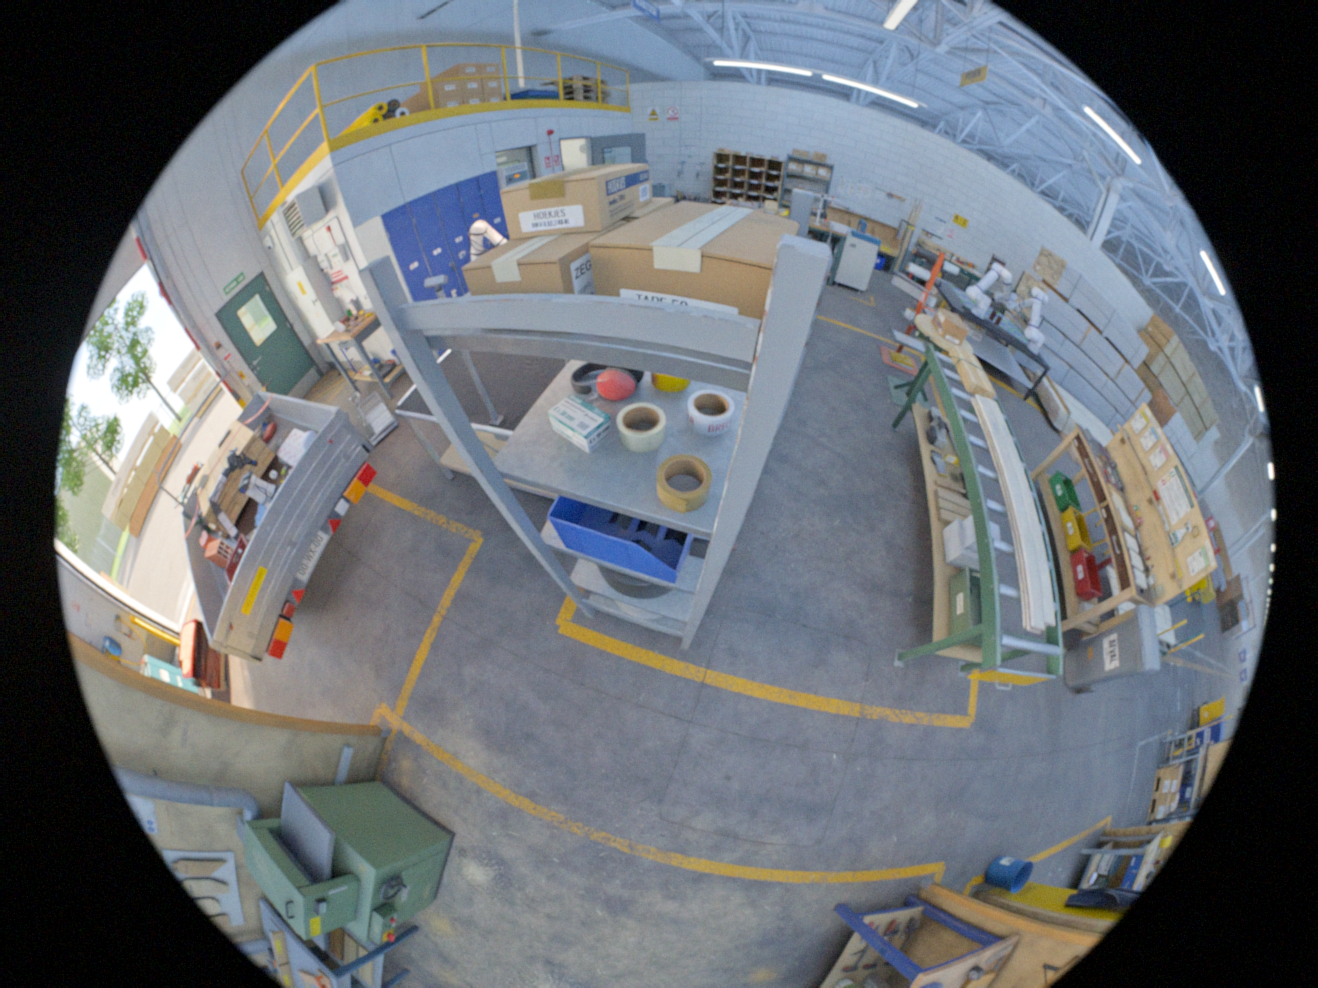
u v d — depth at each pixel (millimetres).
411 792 1180
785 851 1117
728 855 1129
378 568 1871
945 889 646
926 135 2285
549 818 1220
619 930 866
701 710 1536
